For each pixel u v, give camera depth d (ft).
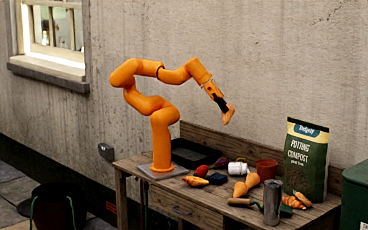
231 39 9.719
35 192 13.638
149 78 11.622
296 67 8.806
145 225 12.081
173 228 11.985
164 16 10.903
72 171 14.812
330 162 8.662
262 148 9.561
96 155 13.764
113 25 12.207
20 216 14.295
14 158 17.522
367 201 6.924
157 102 9.582
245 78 9.655
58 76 14.136
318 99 8.610
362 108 8.055
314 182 8.223
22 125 16.626
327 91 8.457
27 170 16.953
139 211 12.820
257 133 9.693
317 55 8.466
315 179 8.209
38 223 13.081
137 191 12.744
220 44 9.938
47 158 15.766
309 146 8.201
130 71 9.296
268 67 9.230
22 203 14.808
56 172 15.519
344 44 8.074
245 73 9.633
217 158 10.038
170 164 9.580
